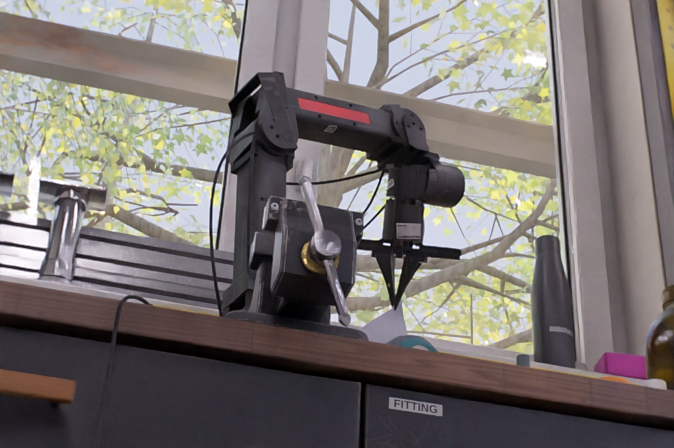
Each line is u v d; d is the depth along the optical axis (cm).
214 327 112.3
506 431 116.5
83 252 190.6
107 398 107.3
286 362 113.3
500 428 116.5
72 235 184.8
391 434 113.0
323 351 114.1
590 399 119.3
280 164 147.9
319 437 110.9
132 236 195.0
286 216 115.0
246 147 146.7
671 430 123.0
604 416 120.7
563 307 206.7
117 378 108.6
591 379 120.6
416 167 162.4
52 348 108.5
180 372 110.6
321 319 117.8
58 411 105.5
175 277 192.6
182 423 108.0
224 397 110.5
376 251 162.7
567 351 202.2
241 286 136.4
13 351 107.3
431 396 116.4
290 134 148.3
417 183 162.5
